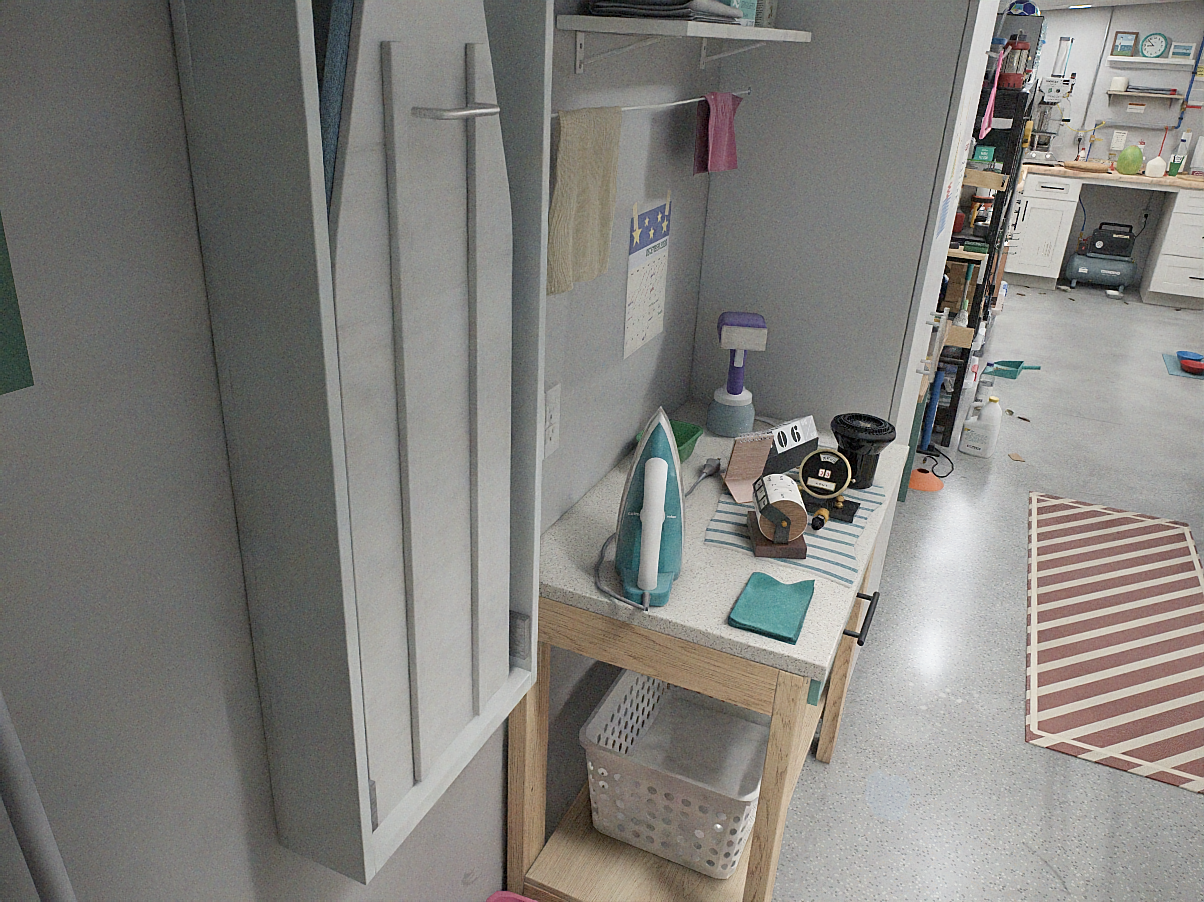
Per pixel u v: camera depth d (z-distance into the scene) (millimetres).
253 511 914
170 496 848
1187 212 6677
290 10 691
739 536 1668
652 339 1967
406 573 1041
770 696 1395
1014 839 2191
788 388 2185
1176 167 6804
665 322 2021
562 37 1332
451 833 1570
